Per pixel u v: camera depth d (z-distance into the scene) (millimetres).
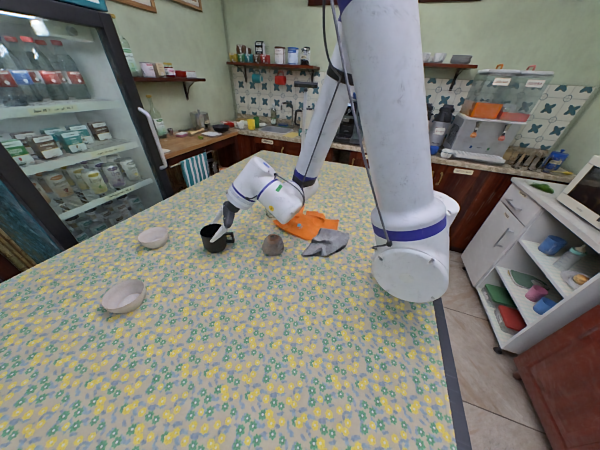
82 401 431
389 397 462
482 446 972
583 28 1391
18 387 444
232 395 451
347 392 465
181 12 1663
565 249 1244
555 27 1427
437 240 427
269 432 407
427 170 396
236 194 677
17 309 582
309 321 595
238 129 2143
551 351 1004
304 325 585
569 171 1578
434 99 1843
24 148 774
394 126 361
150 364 490
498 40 1544
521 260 1376
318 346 541
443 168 1674
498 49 1567
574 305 953
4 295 614
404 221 420
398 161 385
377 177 429
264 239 879
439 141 1833
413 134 364
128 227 900
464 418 441
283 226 929
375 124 377
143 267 725
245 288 676
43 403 425
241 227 939
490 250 1520
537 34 1469
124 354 504
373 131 386
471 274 1672
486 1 1467
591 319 880
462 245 1985
